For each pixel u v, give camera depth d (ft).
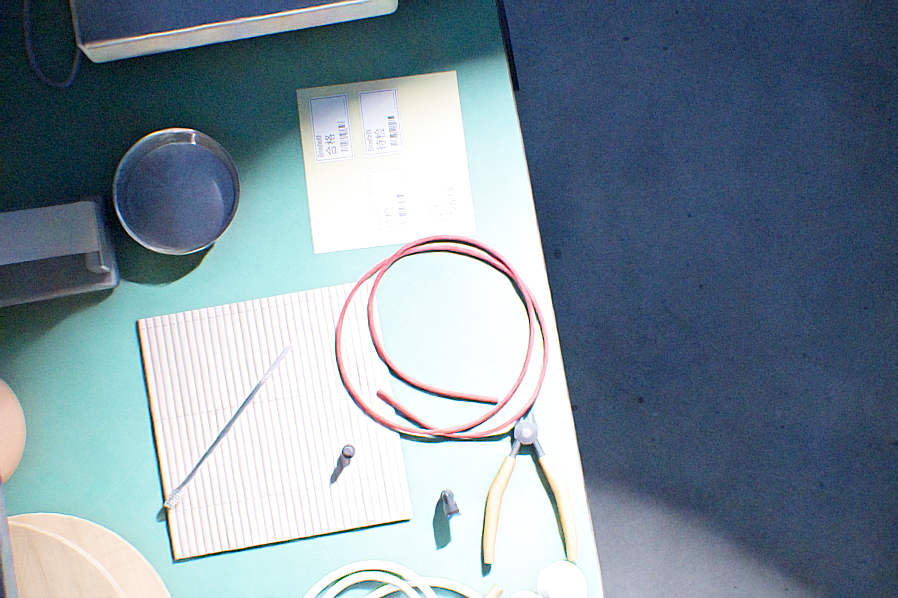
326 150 4.721
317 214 4.705
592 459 7.317
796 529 7.288
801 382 7.353
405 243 4.700
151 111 4.736
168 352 4.654
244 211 4.708
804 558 7.275
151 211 4.677
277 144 4.728
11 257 4.614
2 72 4.747
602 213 7.428
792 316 7.383
